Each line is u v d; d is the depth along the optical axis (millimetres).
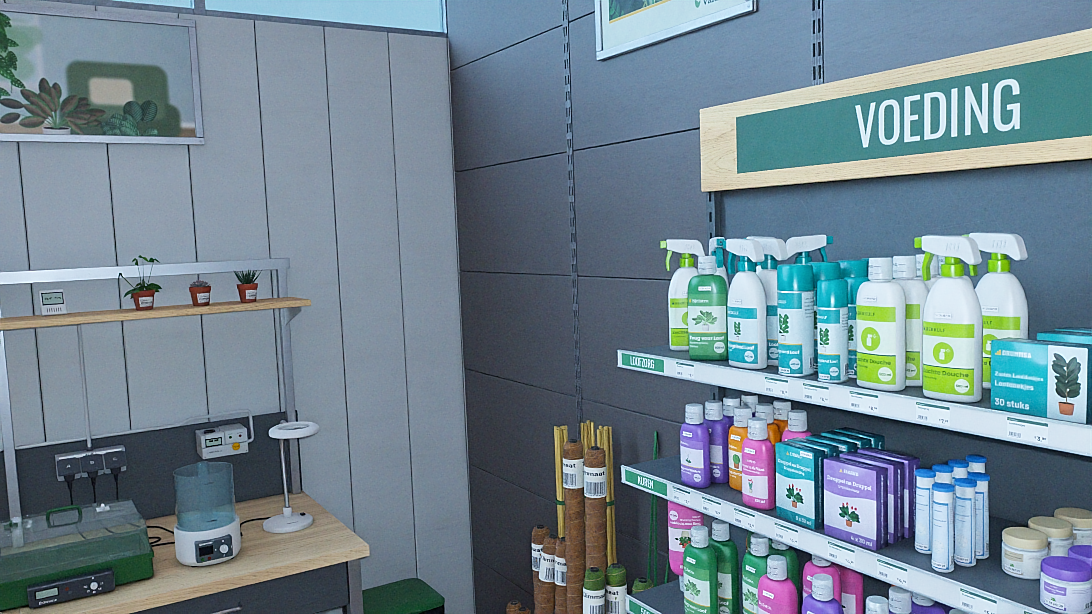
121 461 2781
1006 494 1548
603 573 2259
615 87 2532
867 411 1398
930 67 1570
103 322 2846
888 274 1392
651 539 2506
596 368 2731
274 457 3126
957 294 1279
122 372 2884
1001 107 1464
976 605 1261
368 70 3270
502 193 3160
